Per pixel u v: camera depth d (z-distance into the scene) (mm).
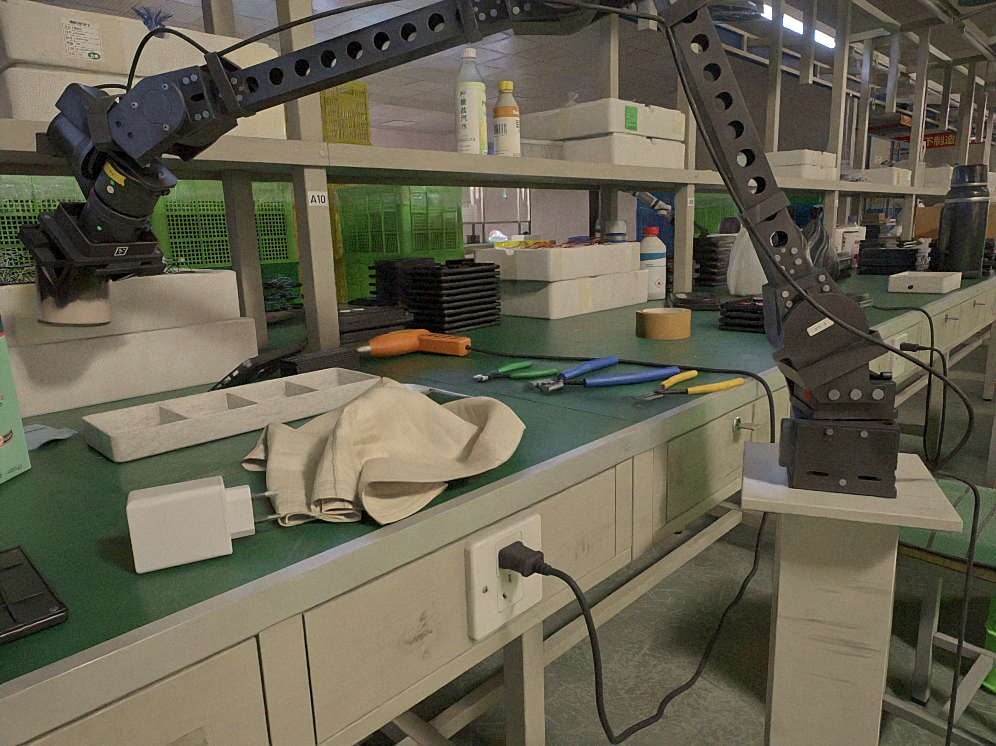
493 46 8122
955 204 2137
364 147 1098
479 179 1677
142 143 637
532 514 585
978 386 3754
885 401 617
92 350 881
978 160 14651
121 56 845
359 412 587
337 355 983
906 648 1507
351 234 4224
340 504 498
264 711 424
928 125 15040
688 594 1757
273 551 458
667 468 761
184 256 3040
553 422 737
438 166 1214
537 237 11835
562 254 1539
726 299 1842
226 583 417
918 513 575
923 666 1314
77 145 660
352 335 1263
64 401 866
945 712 1092
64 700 336
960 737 1043
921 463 691
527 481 577
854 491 617
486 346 1234
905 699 1348
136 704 366
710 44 587
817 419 632
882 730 1269
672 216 2998
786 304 610
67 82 809
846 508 591
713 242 2184
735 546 2008
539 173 1409
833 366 604
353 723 478
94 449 699
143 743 371
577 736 1281
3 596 390
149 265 764
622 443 679
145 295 925
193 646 381
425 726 1129
